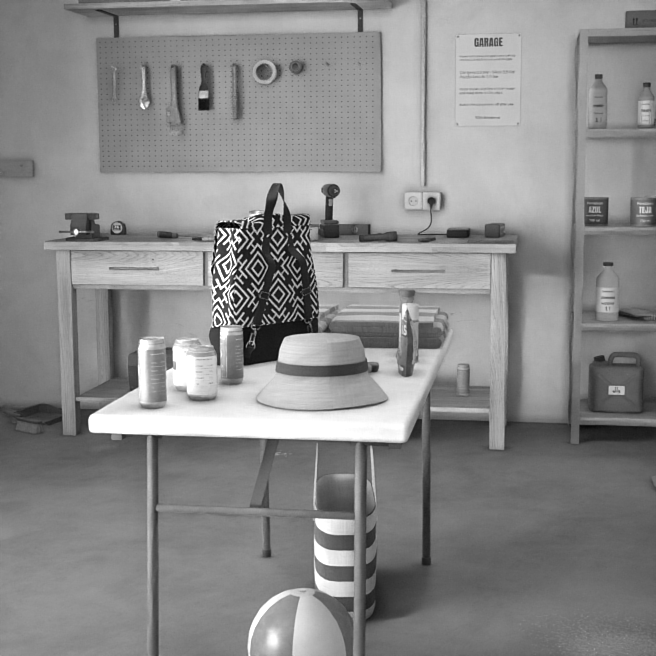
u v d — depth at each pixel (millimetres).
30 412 6075
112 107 5986
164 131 5959
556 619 3353
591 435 5581
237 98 5831
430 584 3634
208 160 5943
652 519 4277
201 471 4971
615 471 4936
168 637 3241
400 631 3273
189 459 5172
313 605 2790
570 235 5721
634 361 5750
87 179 6072
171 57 5905
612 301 5390
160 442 5487
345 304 5942
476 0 5649
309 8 5685
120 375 6181
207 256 5437
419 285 5278
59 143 6071
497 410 5293
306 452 5285
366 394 2571
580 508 4416
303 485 4749
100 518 4324
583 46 5185
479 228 5786
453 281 5252
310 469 4994
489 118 5708
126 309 6129
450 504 4476
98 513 4386
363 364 2604
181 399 2653
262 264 3086
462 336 5868
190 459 5172
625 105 5602
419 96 5750
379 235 5324
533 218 5739
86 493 4651
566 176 5688
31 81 6052
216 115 5906
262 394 2607
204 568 3788
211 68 5880
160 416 2481
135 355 5711
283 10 5756
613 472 4921
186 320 6085
